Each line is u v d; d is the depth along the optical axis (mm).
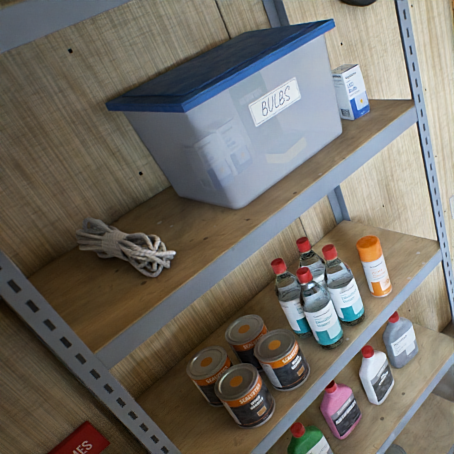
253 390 1097
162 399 1317
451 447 1962
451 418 2061
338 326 1257
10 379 1105
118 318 834
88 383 777
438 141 2099
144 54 1130
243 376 1128
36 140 1019
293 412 1175
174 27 1163
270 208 991
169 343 1385
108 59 1077
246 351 1240
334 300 1274
